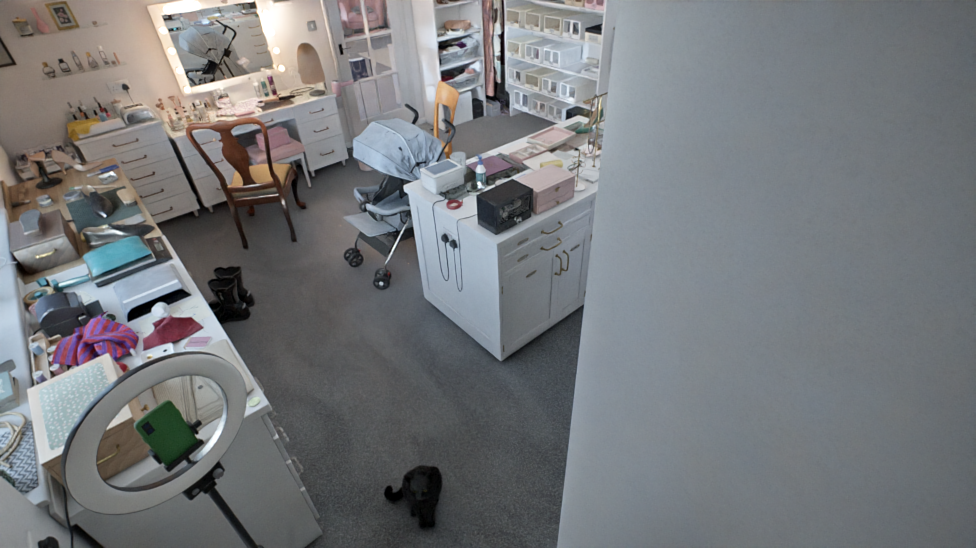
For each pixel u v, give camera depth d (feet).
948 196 1.354
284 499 6.328
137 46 12.794
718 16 1.604
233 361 5.777
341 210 14.481
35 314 6.476
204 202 14.137
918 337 1.560
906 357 1.613
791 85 1.529
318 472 7.966
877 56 1.342
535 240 8.314
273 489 6.113
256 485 5.892
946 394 1.569
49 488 4.584
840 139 1.491
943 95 1.274
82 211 8.948
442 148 11.055
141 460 4.945
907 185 1.414
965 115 1.259
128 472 4.846
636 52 1.880
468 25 17.825
